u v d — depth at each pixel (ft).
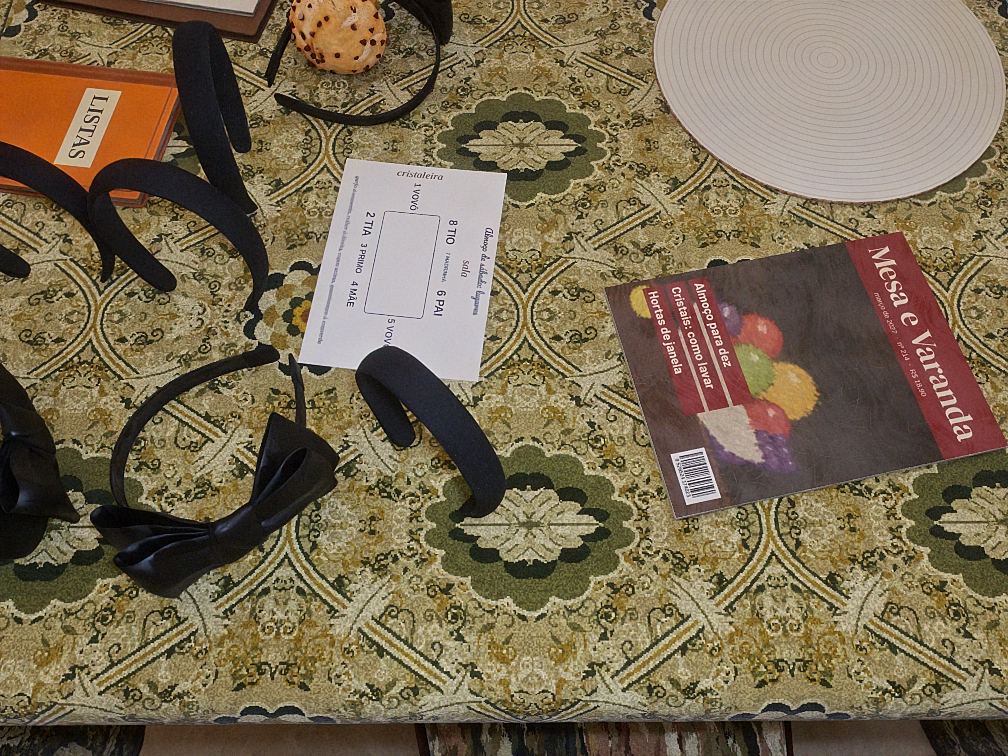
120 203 2.506
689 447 2.177
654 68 2.729
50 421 2.227
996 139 2.621
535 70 2.737
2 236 2.468
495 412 2.239
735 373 2.265
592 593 2.041
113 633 1.994
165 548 1.849
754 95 2.678
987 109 2.655
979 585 2.050
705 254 2.445
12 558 2.019
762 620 2.010
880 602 2.031
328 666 1.956
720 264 2.431
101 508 1.922
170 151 2.598
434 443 2.203
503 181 2.543
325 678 1.945
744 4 2.843
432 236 2.465
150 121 2.587
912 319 2.334
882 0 2.852
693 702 1.937
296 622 2.007
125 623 2.005
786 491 2.128
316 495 2.047
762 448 2.176
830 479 2.142
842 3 2.846
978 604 2.029
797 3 2.846
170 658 1.964
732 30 2.794
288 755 4.180
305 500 2.018
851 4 2.844
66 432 2.214
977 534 2.104
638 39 2.794
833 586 2.049
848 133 2.615
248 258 2.074
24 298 2.382
